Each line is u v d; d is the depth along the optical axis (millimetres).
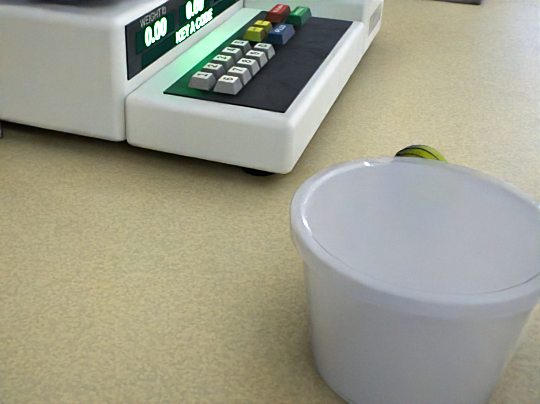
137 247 433
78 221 457
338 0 686
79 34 496
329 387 336
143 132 513
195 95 506
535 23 939
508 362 353
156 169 521
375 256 430
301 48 601
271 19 653
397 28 839
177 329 369
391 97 651
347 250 435
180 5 573
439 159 452
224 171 520
